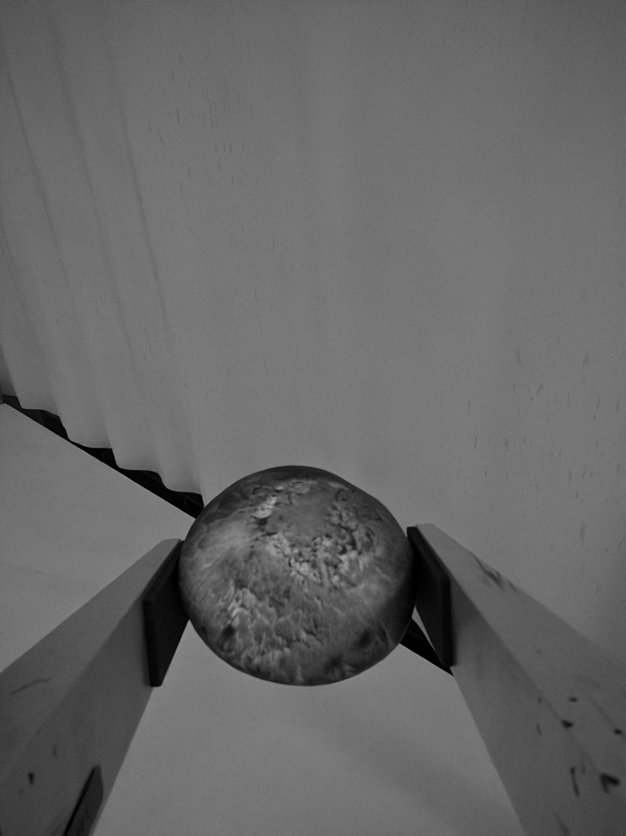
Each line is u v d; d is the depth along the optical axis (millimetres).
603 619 326
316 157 318
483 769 360
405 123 291
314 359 401
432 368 335
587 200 248
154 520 598
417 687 411
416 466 387
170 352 542
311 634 103
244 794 357
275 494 117
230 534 110
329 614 103
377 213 320
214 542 111
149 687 102
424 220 303
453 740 377
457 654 100
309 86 303
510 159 254
